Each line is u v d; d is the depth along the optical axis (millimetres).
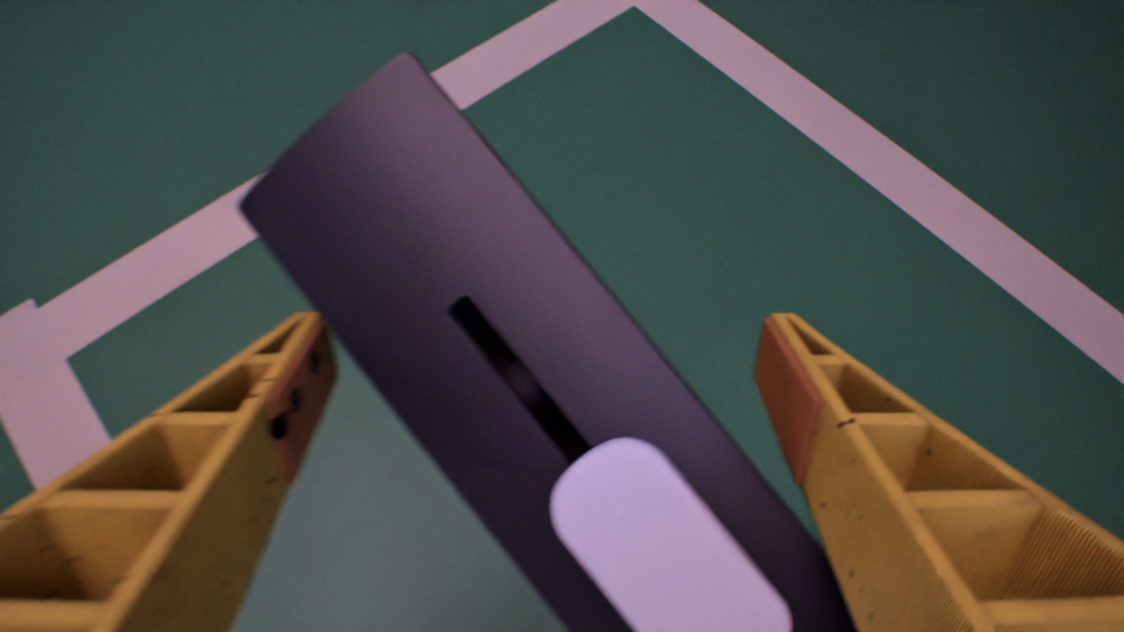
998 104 426
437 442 99
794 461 98
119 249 367
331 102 419
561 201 385
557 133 409
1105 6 474
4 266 362
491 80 428
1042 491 73
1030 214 386
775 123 415
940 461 84
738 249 372
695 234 376
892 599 71
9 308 350
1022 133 415
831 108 421
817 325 351
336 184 101
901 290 361
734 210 384
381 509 305
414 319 99
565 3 463
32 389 329
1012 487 75
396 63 101
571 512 94
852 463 81
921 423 85
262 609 285
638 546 93
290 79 428
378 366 100
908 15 464
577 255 98
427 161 100
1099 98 430
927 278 365
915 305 357
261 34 447
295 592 288
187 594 68
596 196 387
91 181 389
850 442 82
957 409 330
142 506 70
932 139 411
